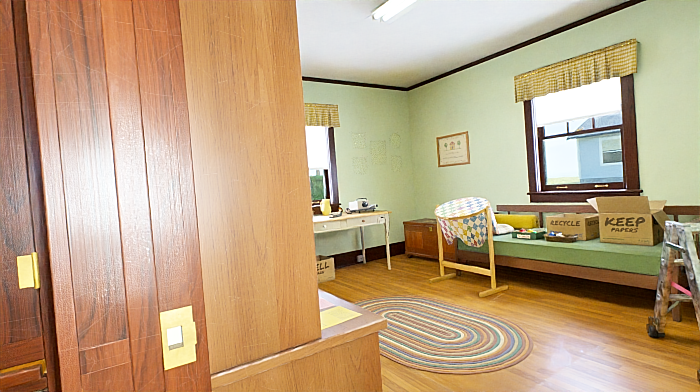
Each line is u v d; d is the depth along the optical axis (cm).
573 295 320.6
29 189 65.7
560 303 303.8
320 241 485.6
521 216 408.7
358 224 439.6
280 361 70.8
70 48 41.3
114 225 43.2
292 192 74.1
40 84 40.4
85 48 42.0
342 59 427.7
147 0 45.6
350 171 514.3
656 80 316.2
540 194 405.9
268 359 69.5
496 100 446.7
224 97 67.2
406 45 398.7
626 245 292.8
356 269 481.1
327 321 85.9
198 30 65.0
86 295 41.5
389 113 555.4
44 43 40.7
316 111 478.2
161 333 45.6
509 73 429.8
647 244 283.8
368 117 533.6
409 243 522.7
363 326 81.7
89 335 41.6
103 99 42.9
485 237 350.5
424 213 564.9
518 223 407.8
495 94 447.2
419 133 561.1
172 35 47.8
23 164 64.7
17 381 63.5
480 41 403.5
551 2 322.5
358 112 524.2
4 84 63.6
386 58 435.7
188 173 48.5
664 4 308.0
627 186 337.9
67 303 41.2
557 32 380.5
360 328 81.2
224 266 66.5
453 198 514.6
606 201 301.0
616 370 198.4
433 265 471.0
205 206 64.9
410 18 333.1
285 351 71.8
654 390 178.5
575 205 373.8
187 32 64.0
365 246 525.3
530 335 248.7
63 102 40.8
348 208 476.7
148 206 44.2
